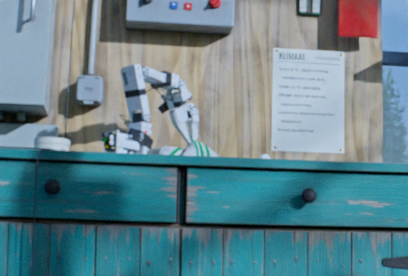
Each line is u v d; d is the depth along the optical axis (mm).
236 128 2791
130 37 2761
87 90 2639
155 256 2172
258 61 2845
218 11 2755
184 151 2588
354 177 2330
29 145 2591
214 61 2811
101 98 2655
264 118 2818
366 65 2929
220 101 2794
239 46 2839
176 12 2723
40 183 2137
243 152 2783
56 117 2663
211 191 2235
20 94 2494
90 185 2166
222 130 2779
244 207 2248
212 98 2789
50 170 2149
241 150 2783
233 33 2842
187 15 2730
